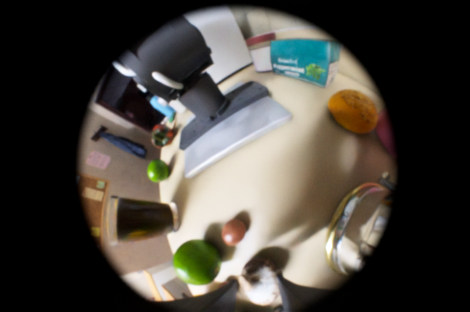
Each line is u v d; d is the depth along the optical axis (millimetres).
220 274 69
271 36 67
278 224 71
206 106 103
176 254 53
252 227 80
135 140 930
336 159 61
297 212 67
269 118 95
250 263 56
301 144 83
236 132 110
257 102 113
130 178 663
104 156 389
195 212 117
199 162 124
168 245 621
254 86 116
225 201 102
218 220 98
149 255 381
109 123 483
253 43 90
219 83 251
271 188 85
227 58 168
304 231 57
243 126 108
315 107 84
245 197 94
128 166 691
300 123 89
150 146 1214
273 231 70
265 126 94
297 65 83
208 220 104
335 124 67
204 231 101
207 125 129
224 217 96
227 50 144
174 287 251
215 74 203
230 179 108
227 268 71
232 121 121
